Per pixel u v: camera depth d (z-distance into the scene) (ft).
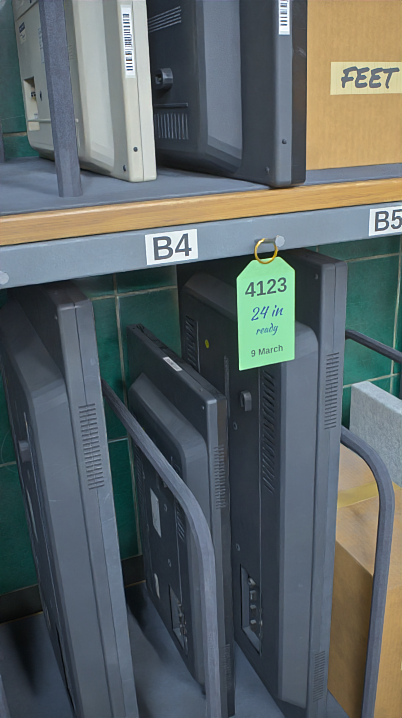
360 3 1.860
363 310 4.363
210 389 2.695
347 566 3.011
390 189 1.768
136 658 3.683
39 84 2.400
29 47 2.457
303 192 1.663
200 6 1.610
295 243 1.700
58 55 1.474
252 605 3.189
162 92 1.932
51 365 2.124
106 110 1.874
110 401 3.014
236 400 2.818
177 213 1.547
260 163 1.653
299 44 1.504
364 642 2.987
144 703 3.393
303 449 2.488
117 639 2.384
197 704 3.376
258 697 3.402
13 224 1.405
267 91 1.555
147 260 1.551
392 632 2.857
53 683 3.532
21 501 3.811
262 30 1.522
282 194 1.641
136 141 1.786
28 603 4.062
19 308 2.741
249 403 2.676
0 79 3.038
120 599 2.328
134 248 1.529
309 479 2.535
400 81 2.000
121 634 2.384
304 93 1.550
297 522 2.615
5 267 1.425
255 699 3.390
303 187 1.670
